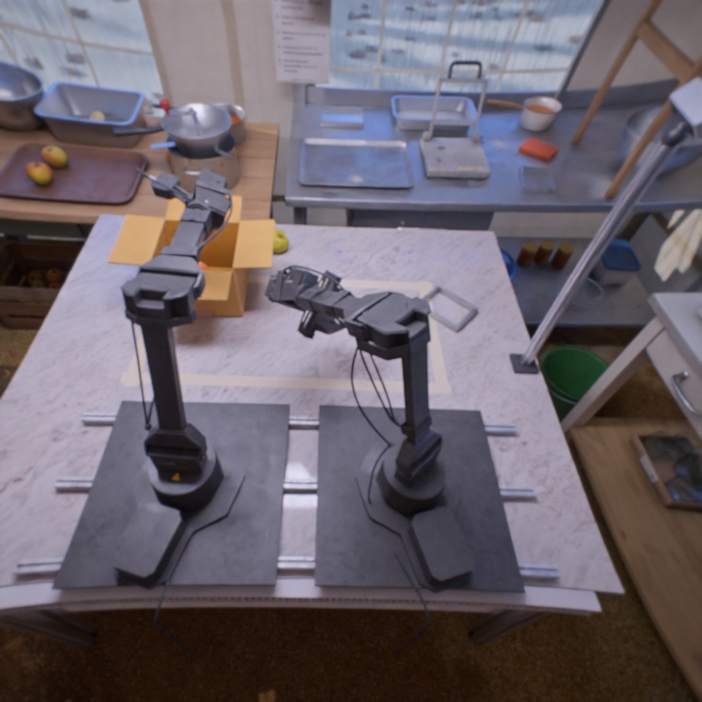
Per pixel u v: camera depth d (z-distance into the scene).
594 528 0.957
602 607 1.613
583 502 0.989
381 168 1.670
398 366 1.190
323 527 0.904
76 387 1.111
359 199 1.550
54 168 1.719
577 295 2.197
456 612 1.572
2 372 2.088
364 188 1.590
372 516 0.912
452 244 1.508
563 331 2.381
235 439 1.012
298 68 1.823
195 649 1.481
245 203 1.660
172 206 1.277
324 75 1.840
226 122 1.633
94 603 0.878
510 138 1.833
